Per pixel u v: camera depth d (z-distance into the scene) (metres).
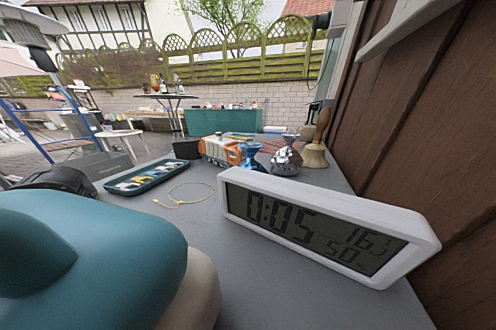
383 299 0.111
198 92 3.744
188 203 0.219
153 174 0.296
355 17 0.491
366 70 0.338
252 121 3.148
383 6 0.312
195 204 0.217
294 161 0.282
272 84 3.163
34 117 6.617
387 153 0.208
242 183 0.139
